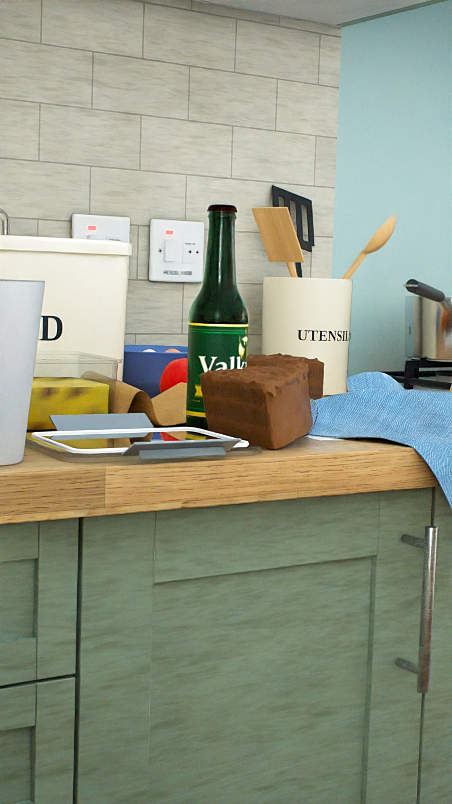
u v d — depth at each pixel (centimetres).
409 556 122.2
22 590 99.8
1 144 153.8
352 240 186.6
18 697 99.8
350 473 111.6
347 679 120.4
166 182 167.5
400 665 121.9
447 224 197.0
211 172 171.3
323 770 119.9
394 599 121.7
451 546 125.3
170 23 165.3
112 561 103.3
